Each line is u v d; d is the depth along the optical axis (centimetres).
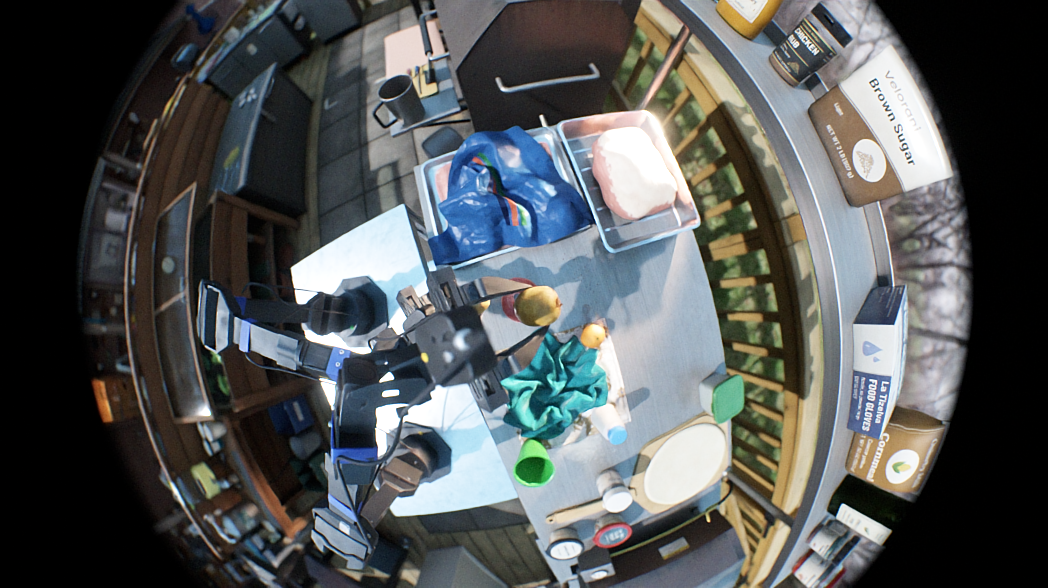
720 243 97.1
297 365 25.1
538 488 52.2
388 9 168.1
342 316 54.7
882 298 10.1
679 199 54.7
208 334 19.5
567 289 55.7
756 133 59.9
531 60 52.1
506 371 24.6
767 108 14.7
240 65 101.9
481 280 25.5
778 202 58.0
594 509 50.1
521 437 53.2
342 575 66.4
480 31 40.2
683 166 189.4
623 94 122.5
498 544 132.1
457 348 14.4
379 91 53.7
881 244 11.5
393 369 20.2
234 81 112.7
